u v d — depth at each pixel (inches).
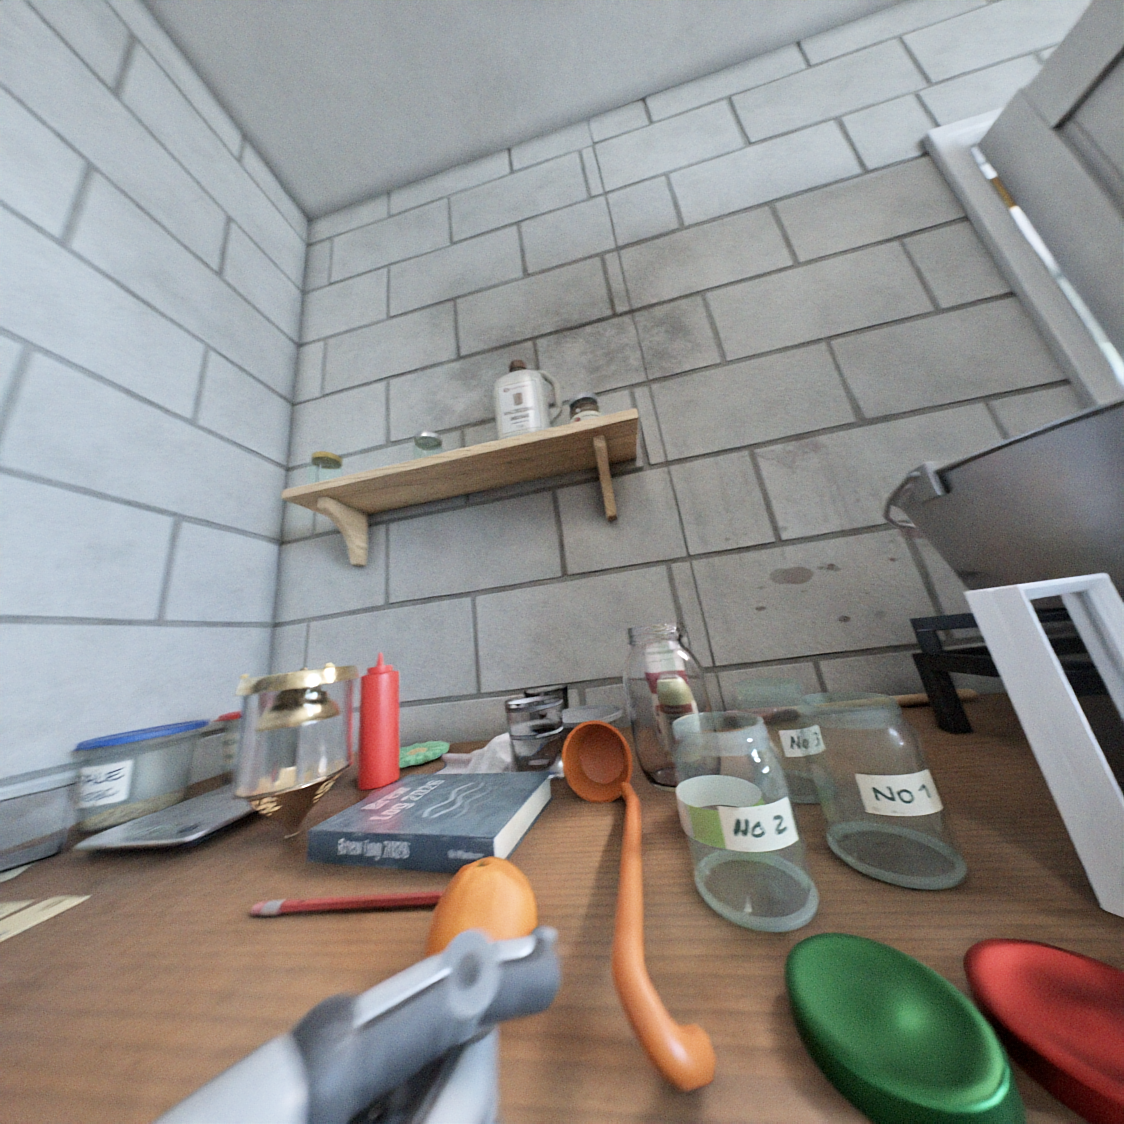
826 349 30.38
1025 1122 4.35
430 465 27.99
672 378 32.75
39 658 20.57
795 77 38.40
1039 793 11.03
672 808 13.10
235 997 7.59
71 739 21.22
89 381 24.66
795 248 33.35
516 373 30.28
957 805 10.97
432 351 39.19
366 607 33.14
